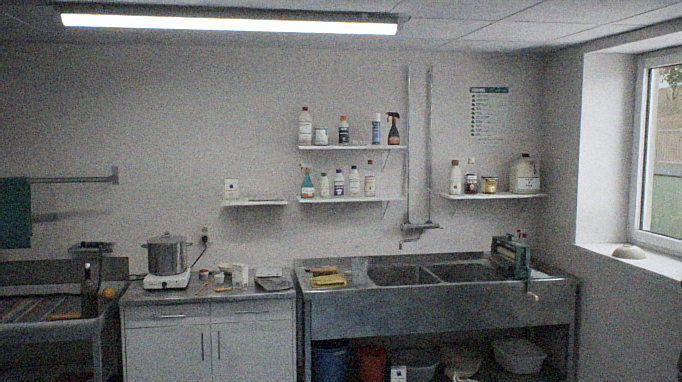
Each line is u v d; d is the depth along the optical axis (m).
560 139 3.850
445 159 3.996
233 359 3.299
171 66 3.613
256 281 3.408
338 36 3.272
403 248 4.015
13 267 3.571
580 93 3.586
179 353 3.241
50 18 2.736
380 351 3.747
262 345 3.320
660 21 2.841
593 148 3.622
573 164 3.679
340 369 3.610
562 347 3.878
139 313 3.178
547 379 3.692
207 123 3.690
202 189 3.731
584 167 3.626
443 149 3.985
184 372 3.258
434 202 4.017
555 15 2.687
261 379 3.341
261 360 3.328
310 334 3.344
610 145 3.641
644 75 3.516
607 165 3.653
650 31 2.957
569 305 3.599
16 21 2.809
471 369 3.806
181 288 3.348
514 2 2.413
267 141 3.769
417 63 3.885
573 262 3.726
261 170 3.784
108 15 2.416
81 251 3.450
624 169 3.677
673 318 2.856
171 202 3.706
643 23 2.893
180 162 3.688
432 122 3.950
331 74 3.793
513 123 4.053
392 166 3.935
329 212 3.895
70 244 3.627
